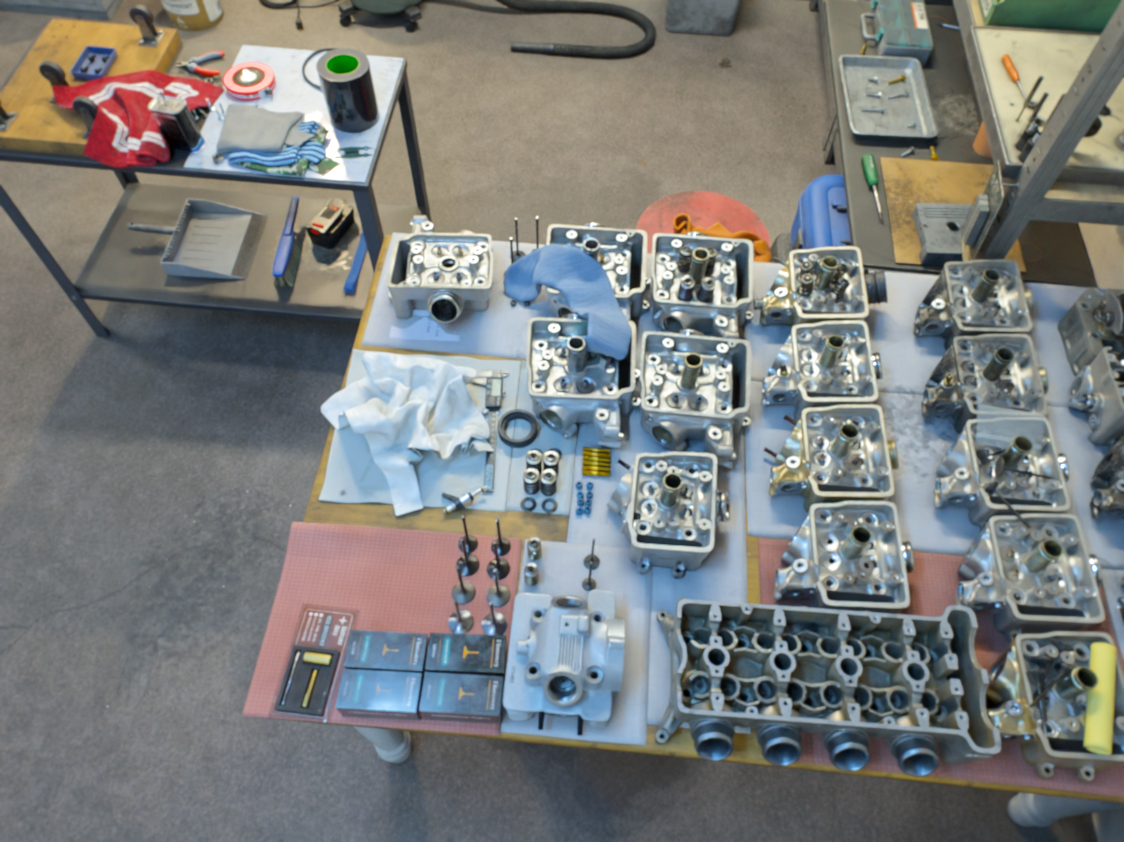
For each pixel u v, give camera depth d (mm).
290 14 3288
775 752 1112
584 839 1777
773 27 3324
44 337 2435
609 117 3015
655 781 1841
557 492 1356
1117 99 1587
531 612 1154
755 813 1812
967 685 1151
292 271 2333
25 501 2160
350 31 3242
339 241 2420
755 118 3031
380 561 1285
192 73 2049
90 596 2031
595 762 1858
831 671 1133
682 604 1153
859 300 1490
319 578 1268
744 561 1301
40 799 1796
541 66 3160
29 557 2080
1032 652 1179
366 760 1849
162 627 1995
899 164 2050
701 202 2097
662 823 1797
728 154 2926
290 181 1872
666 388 1394
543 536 1315
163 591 2042
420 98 3044
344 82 1835
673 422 1361
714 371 1415
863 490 1322
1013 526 1283
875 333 1546
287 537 2124
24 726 1872
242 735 1871
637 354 1508
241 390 2356
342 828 1778
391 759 1766
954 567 1304
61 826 1770
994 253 1596
